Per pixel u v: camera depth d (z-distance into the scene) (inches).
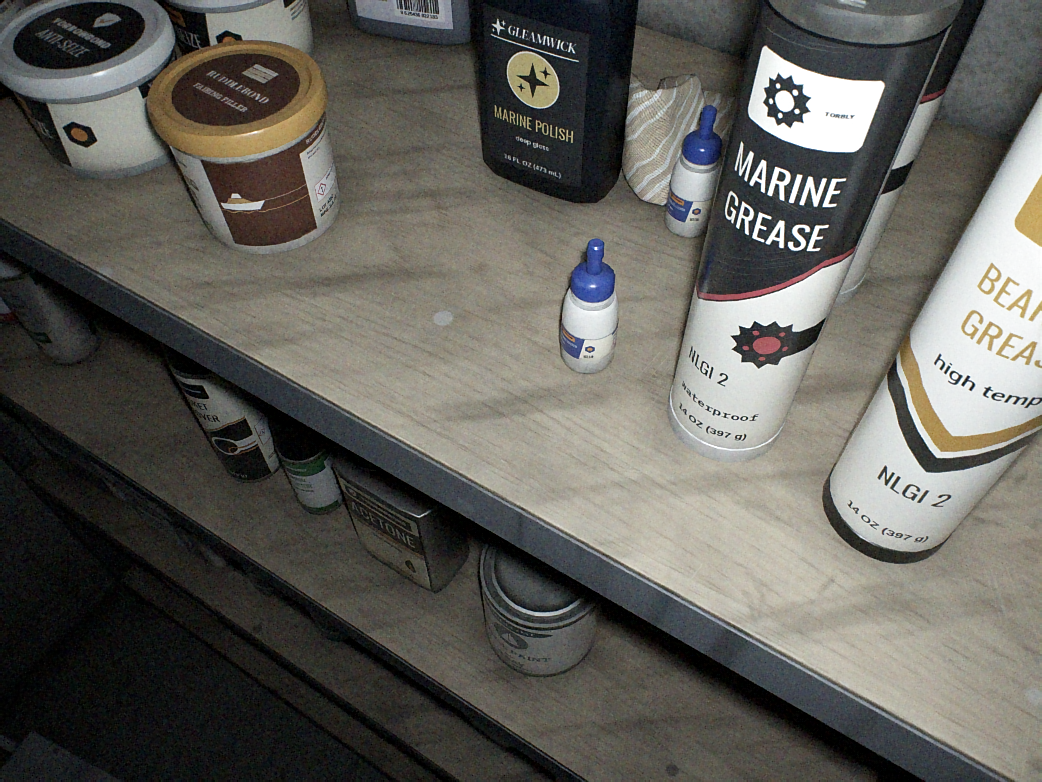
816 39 9.78
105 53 20.35
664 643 31.53
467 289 19.65
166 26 21.04
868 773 28.73
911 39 9.57
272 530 34.46
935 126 23.47
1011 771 13.19
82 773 54.44
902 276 19.88
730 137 12.03
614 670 30.91
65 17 21.37
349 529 34.48
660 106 19.60
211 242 20.64
